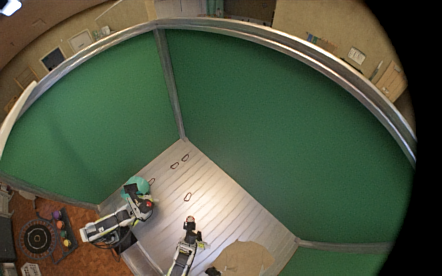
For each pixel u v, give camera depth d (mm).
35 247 903
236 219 811
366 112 116
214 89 507
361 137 147
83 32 3411
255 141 513
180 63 548
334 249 301
